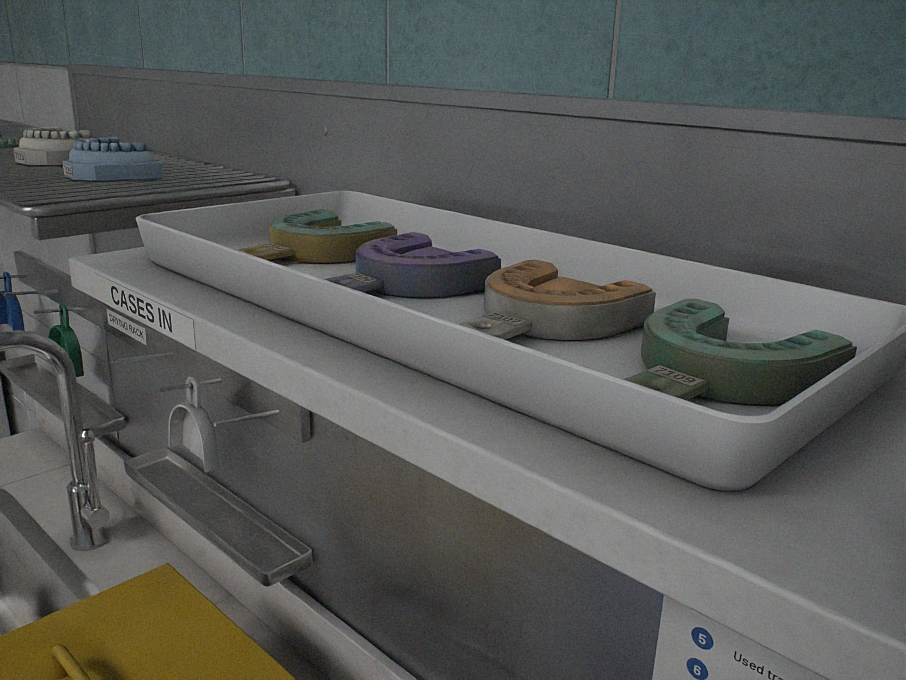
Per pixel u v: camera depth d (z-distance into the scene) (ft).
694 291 1.358
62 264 3.852
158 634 2.322
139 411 3.583
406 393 1.045
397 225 1.854
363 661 2.588
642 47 1.484
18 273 4.212
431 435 0.956
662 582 0.761
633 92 1.517
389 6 1.921
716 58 1.391
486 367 0.989
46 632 2.318
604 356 1.167
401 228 1.846
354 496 2.504
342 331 1.194
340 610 2.722
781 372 0.988
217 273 1.417
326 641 2.732
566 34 1.592
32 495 3.866
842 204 1.298
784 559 0.716
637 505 0.797
